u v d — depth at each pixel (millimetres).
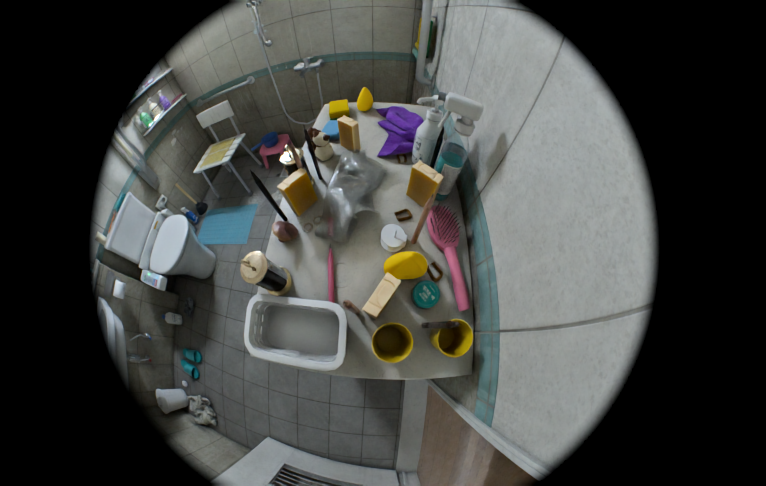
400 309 329
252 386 855
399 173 449
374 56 844
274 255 369
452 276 338
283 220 395
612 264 70
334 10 512
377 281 349
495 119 238
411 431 773
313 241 380
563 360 105
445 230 372
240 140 1120
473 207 356
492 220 285
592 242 94
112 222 410
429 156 413
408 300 335
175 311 982
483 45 191
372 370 288
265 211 1335
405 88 1067
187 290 1076
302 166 349
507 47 136
